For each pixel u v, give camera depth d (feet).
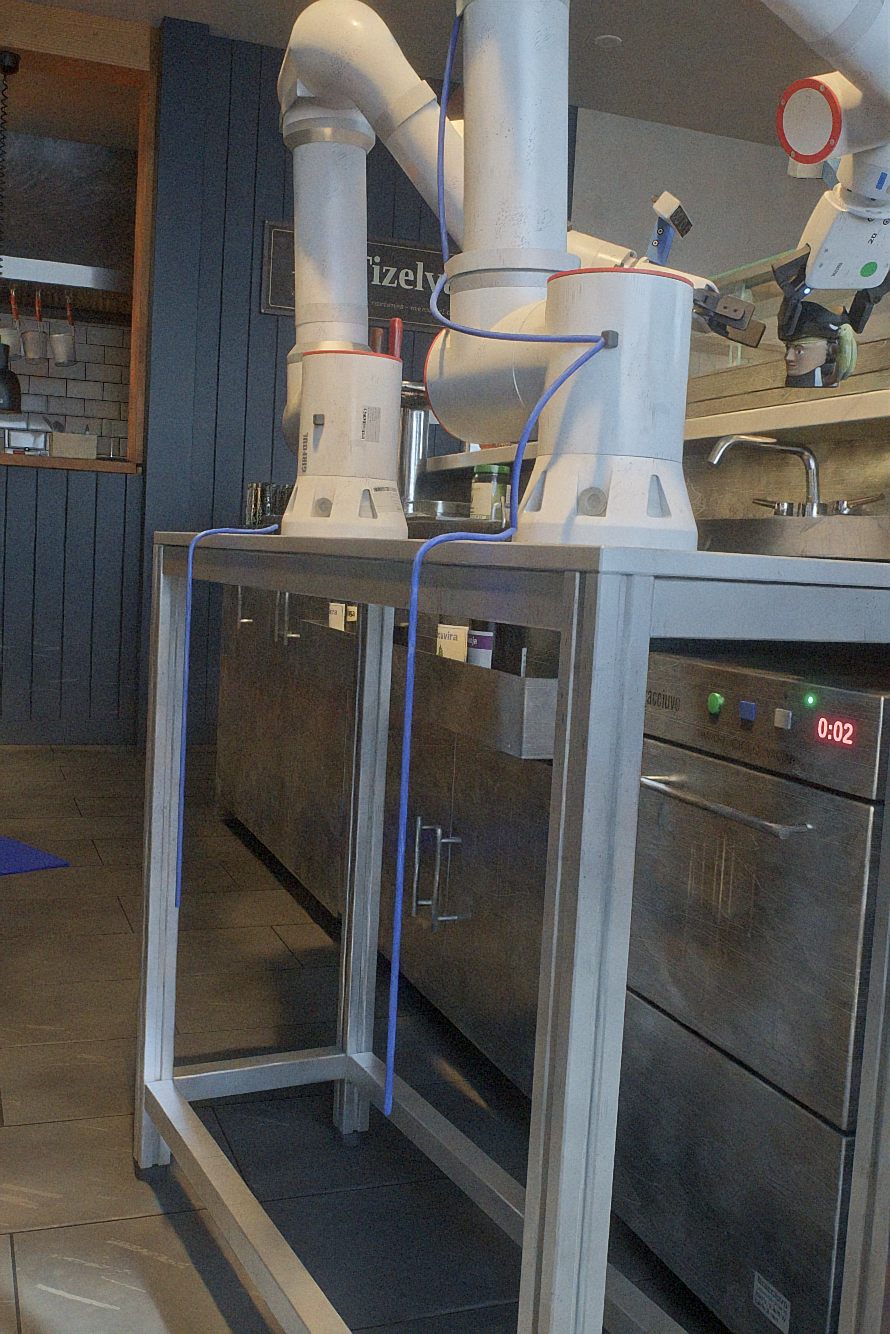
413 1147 6.031
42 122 20.869
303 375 4.860
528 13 3.509
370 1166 5.819
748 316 4.971
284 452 17.798
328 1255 5.061
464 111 3.654
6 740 16.832
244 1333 4.520
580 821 2.537
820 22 3.602
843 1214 3.902
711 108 18.634
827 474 6.821
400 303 18.107
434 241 18.272
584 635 2.531
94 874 10.615
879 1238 3.072
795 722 4.147
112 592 17.153
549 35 3.540
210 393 17.360
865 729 3.828
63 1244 5.027
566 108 3.634
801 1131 4.068
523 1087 5.988
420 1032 7.501
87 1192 5.441
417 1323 4.638
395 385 4.851
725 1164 4.459
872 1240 3.092
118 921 9.347
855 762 3.867
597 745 2.522
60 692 17.046
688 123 19.324
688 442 7.280
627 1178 5.095
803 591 2.736
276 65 17.247
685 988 4.728
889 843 3.063
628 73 17.480
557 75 3.573
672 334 3.232
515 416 3.548
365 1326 4.608
